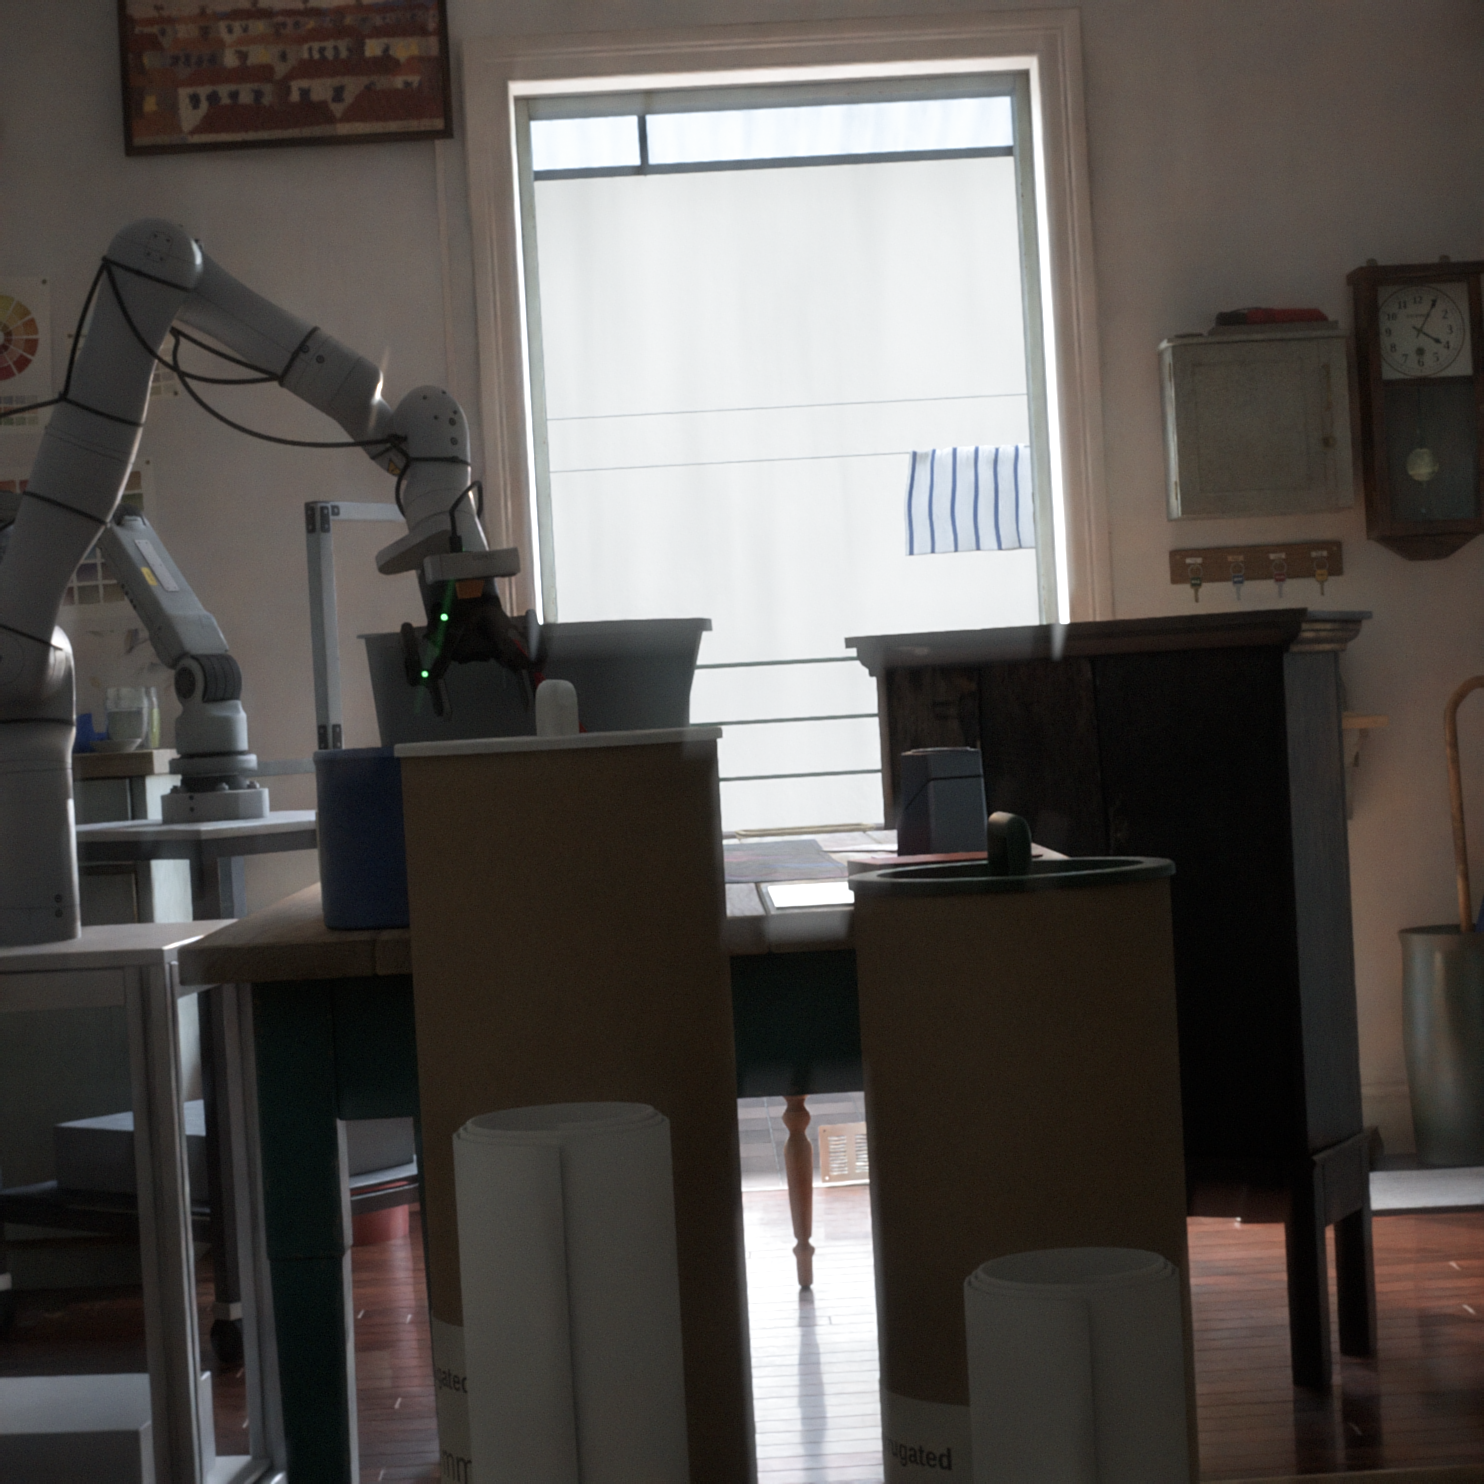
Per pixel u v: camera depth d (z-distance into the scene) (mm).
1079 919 765
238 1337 4600
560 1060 761
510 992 763
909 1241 779
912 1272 779
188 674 4959
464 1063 771
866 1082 797
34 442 5989
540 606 6090
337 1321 2629
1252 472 5874
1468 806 6041
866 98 6196
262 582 5999
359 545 6001
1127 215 6018
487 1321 690
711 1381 776
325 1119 2624
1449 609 6036
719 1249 780
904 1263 781
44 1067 5280
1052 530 6173
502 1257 686
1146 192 6018
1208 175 6020
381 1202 4856
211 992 4601
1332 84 6021
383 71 5962
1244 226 6022
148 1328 2993
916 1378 780
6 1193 4949
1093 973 766
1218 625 4107
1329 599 6032
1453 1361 4188
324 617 5140
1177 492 5883
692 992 775
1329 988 4184
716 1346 778
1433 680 6037
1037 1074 763
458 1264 776
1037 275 6166
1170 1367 695
